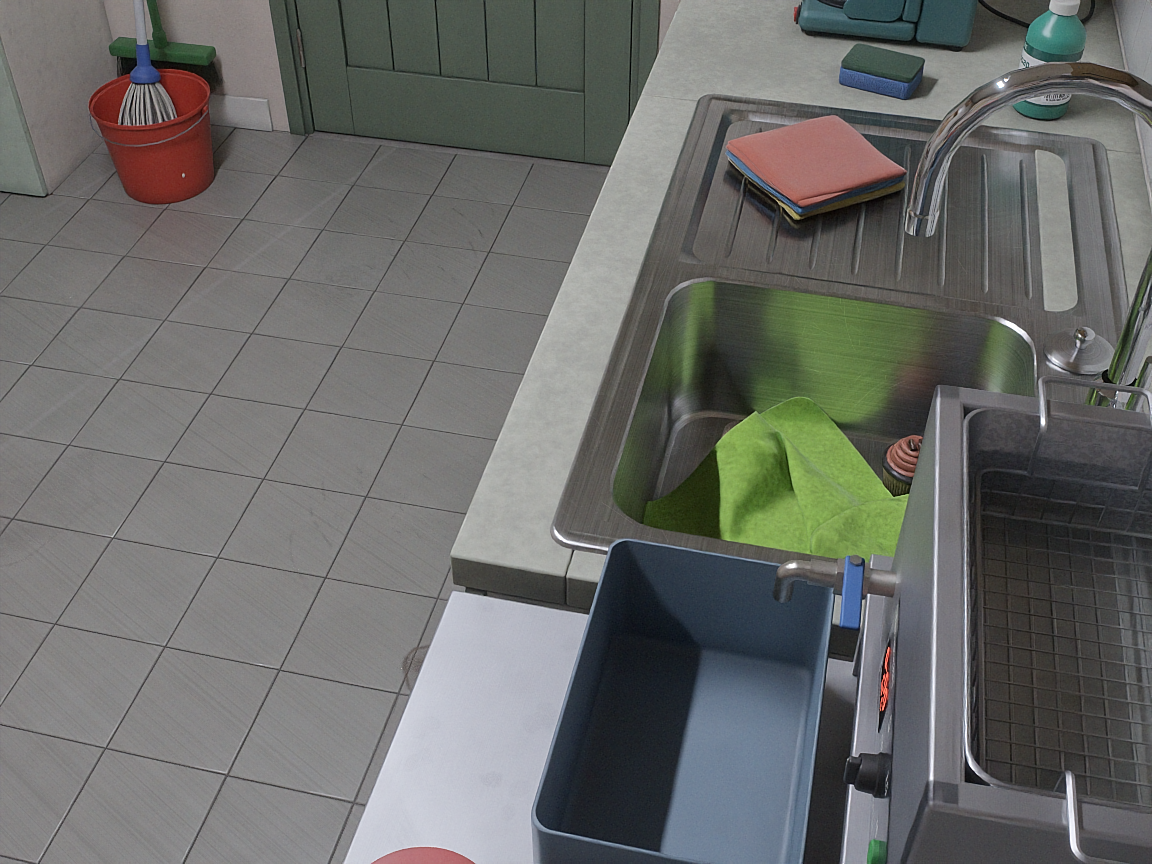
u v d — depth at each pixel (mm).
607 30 2972
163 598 2183
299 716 2008
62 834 1852
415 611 2166
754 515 1301
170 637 2124
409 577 2222
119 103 3112
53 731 1983
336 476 2405
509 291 2837
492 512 1085
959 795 527
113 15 3239
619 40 2982
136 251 2949
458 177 3190
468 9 3027
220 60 3258
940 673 573
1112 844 515
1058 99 1566
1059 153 1525
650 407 1265
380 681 2059
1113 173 1496
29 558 2249
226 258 2928
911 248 1385
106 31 3251
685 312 1347
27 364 2649
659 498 1338
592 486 1105
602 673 954
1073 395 1196
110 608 2166
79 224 3032
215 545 2274
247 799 1898
